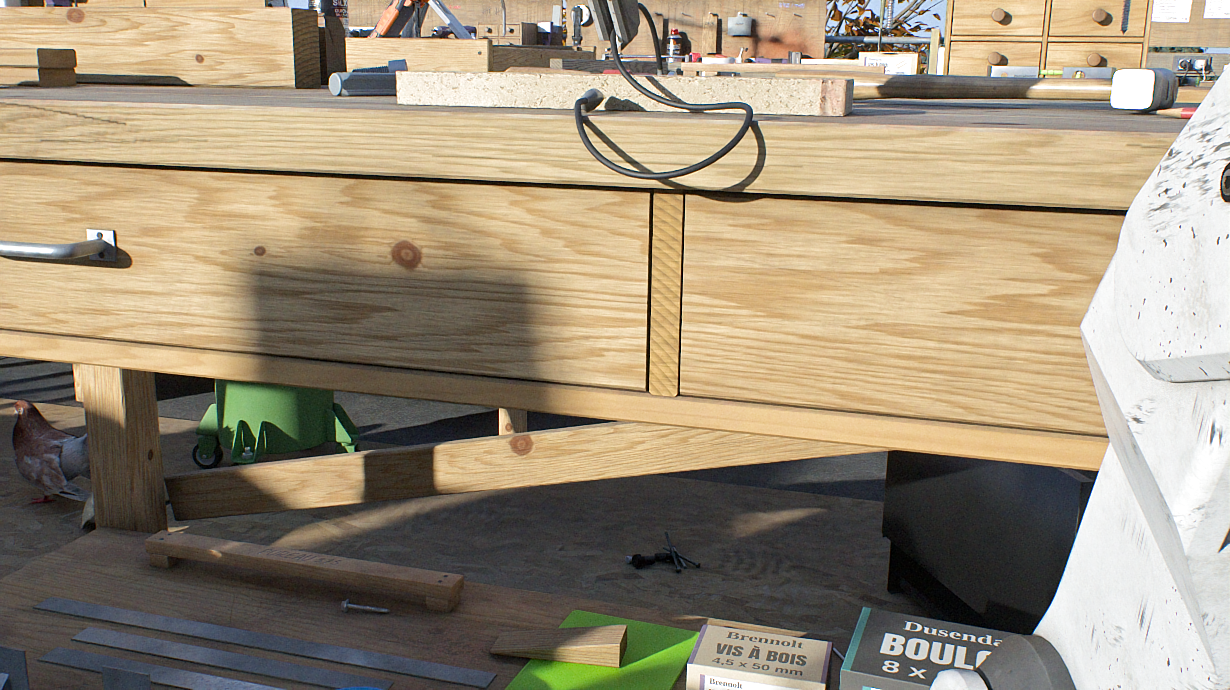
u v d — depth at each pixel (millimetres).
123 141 756
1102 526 420
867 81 982
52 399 2997
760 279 671
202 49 1179
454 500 2326
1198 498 283
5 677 1170
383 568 1439
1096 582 424
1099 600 421
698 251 678
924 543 1807
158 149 749
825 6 6622
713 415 701
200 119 735
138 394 1615
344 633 1348
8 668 1169
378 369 762
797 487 2456
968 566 1684
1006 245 628
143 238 789
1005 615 1597
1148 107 810
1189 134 268
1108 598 412
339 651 1303
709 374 693
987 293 636
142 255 792
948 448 664
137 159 756
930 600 1879
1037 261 625
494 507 2293
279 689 1222
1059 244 620
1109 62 2575
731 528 2206
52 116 767
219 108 730
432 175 699
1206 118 259
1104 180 591
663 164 655
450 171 694
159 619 1370
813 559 2074
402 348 750
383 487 1581
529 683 1238
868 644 1139
